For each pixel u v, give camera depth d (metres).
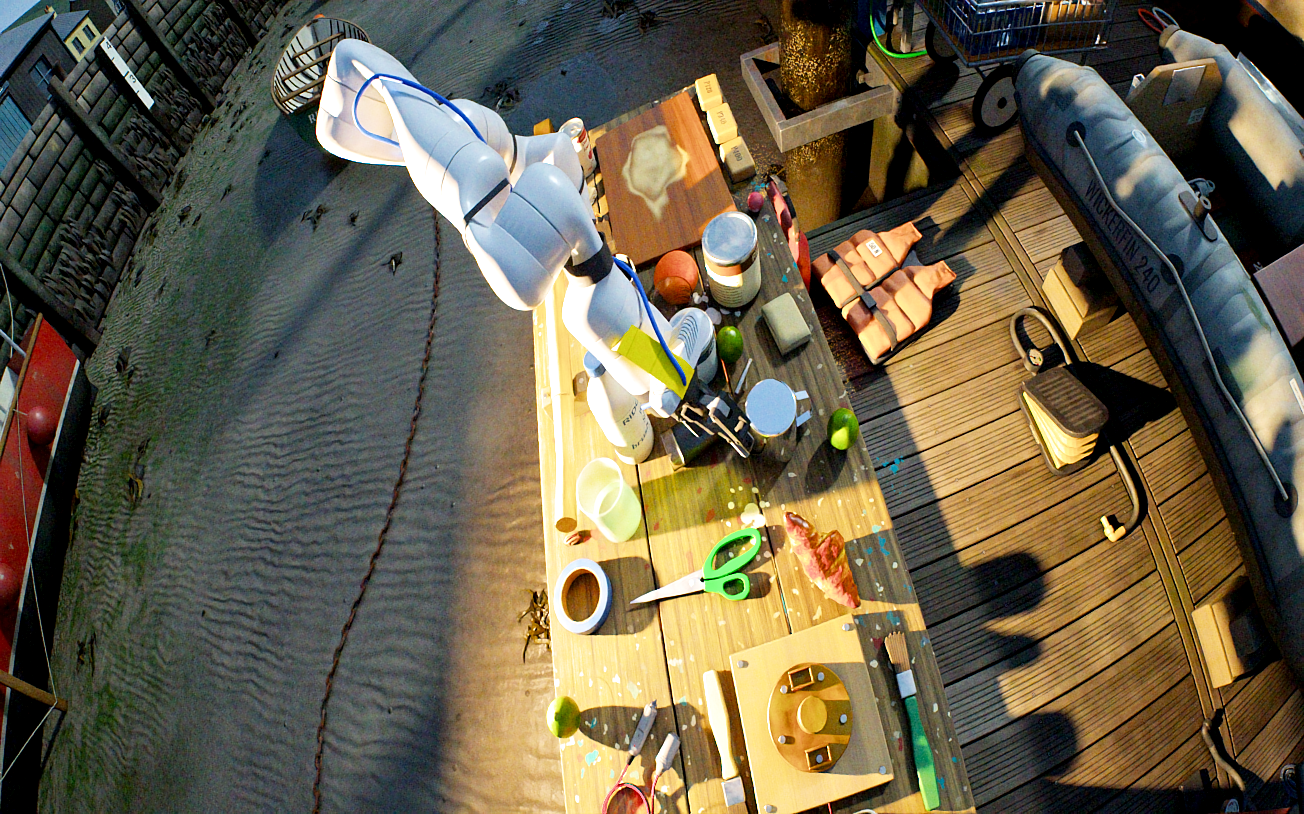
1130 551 1.171
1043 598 1.230
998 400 1.501
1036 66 1.313
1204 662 0.950
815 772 0.602
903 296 1.670
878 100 2.314
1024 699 1.150
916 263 1.762
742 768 0.659
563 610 0.810
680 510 0.846
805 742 0.620
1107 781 0.971
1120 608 1.128
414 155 0.426
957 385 1.582
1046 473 1.359
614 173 1.245
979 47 1.689
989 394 1.520
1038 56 1.331
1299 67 1.277
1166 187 0.932
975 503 1.406
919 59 2.270
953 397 1.558
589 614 0.820
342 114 0.467
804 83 2.410
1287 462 0.614
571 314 0.449
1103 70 1.901
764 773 0.633
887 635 0.670
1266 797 0.678
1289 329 0.694
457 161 0.407
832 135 2.613
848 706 0.621
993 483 1.409
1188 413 0.927
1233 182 1.086
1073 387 1.321
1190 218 0.875
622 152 1.273
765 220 1.049
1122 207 1.043
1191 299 0.867
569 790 0.713
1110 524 1.225
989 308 1.636
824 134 2.429
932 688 0.621
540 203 0.384
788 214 1.568
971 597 1.308
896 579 0.696
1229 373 0.770
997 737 1.139
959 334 1.637
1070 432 1.223
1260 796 0.693
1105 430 1.313
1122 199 1.040
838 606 0.708
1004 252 1.704
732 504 0.822
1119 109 1.066
